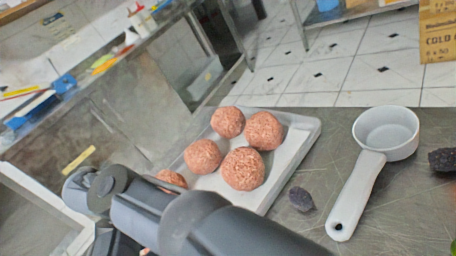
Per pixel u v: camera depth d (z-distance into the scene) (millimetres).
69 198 73
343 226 232
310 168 309
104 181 66
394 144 274
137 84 1605
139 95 1619
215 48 3760
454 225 203
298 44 2556
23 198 2936
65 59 1787
